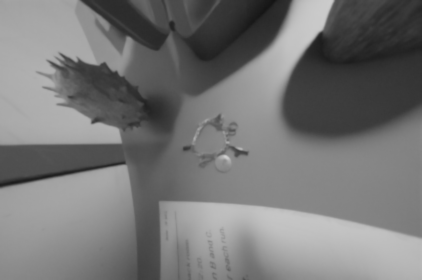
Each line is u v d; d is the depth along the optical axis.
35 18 0.310
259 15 0.115
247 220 0.117
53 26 0.328
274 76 0.110
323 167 0.092
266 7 0.112
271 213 0.107
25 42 0.273
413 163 0.079
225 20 0.106
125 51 0.237
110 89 0.138
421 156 0.079
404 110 0.081
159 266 0.175
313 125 0.095
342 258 0.089
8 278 0.171
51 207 0.197
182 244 0.156
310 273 0.097
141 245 0.196
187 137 0.160
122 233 0.240
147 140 0.204
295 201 0.100
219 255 0.130
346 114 0.089
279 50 0.109
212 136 0.140
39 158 0.200
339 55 0.081
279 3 0.112
